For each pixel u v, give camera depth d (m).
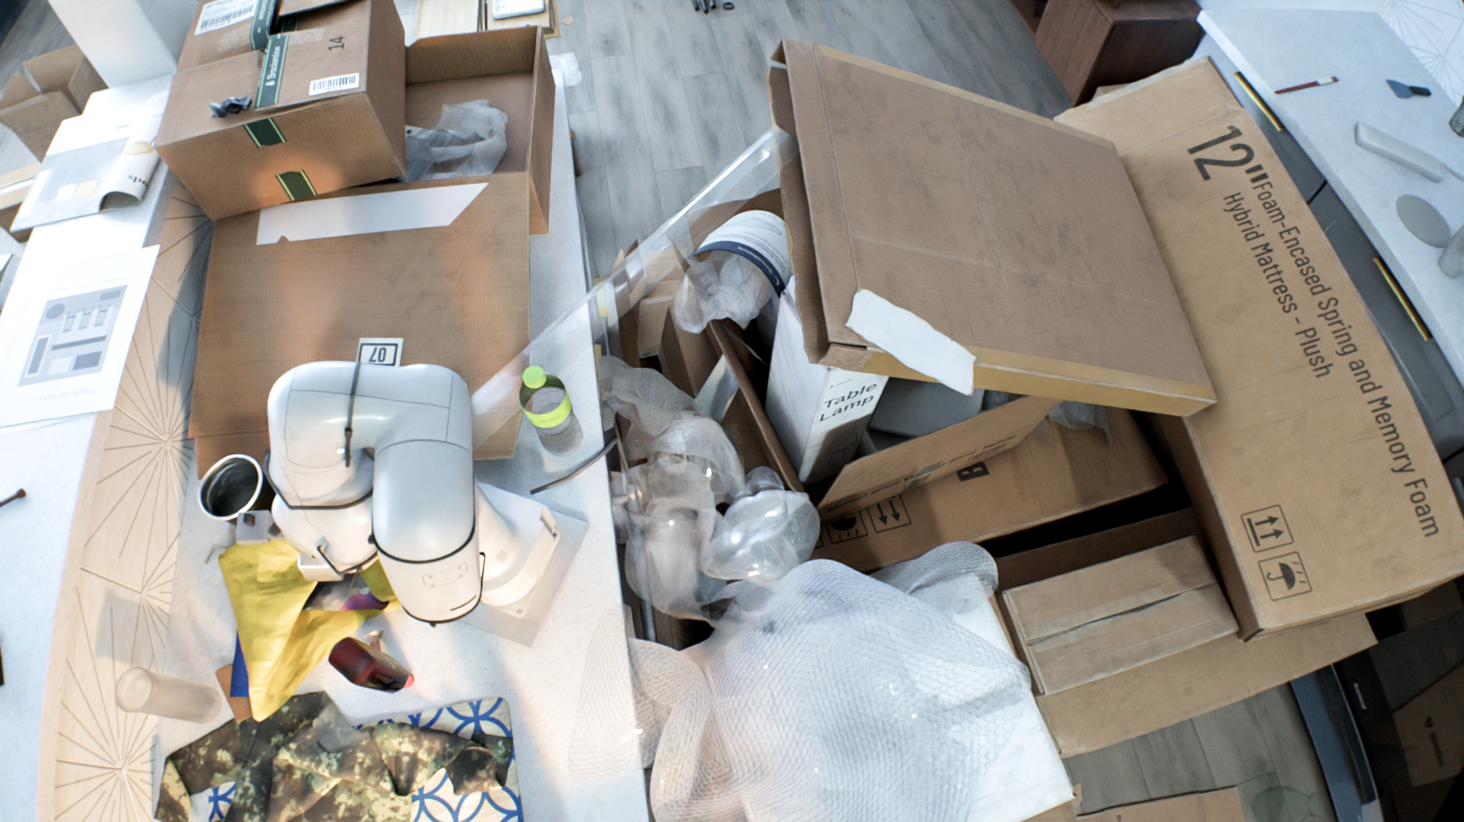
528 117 1.407
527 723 0.920
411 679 0.938
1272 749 1.643
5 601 0.747
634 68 2.959
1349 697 1.470
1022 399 1.237
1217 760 1.643
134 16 1.117
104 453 0.918
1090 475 1.586
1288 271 1.237
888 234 1.071
